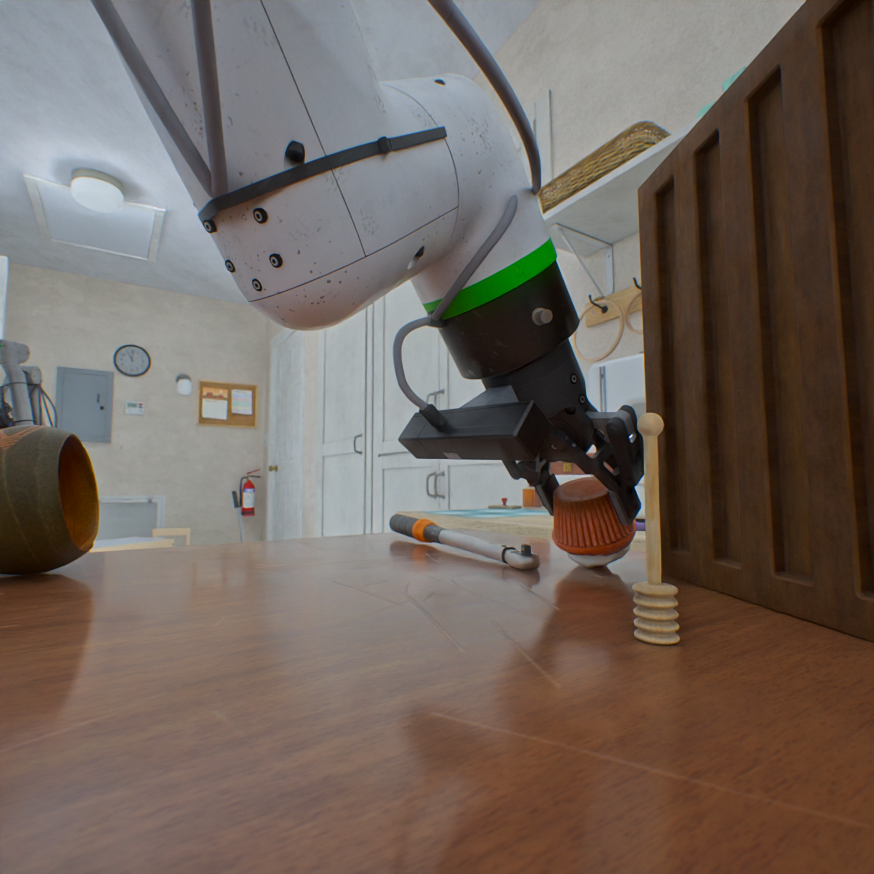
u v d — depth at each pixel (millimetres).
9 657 221
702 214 370
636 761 137
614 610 297
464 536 527
